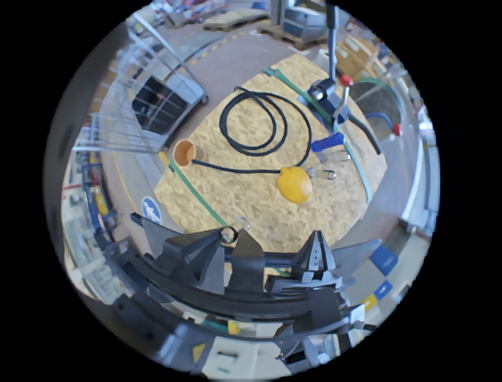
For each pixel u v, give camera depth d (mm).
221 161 293
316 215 270
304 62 203
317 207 267
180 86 774
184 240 72
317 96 175
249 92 229
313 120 239
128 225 1460
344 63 368
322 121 230
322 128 238
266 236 300
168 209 345
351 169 234
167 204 343
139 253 1559
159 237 319
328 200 259
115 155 1313
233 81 853
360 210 238
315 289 100
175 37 777
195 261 84
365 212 776
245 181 290
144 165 1143
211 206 314
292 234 288
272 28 483
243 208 300
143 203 1232
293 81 229
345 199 248
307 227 278
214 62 836
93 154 1352
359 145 217
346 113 174
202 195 314
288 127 255
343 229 257
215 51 801
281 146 265
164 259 53
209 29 691
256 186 287
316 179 259
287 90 238
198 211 323
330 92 161
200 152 278
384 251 517
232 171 281
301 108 240
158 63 872
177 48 787
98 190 1282
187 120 976
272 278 112
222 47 777
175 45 775
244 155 282
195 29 700
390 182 622
